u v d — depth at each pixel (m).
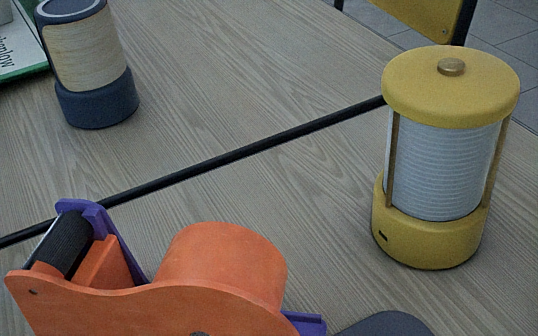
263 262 0.303
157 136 0.551
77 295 0.291
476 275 0.395
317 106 0.574
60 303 0.299
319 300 0.387
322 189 0.475
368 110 0.582
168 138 0.547
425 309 0.375
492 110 0.312
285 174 0.493
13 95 0.630
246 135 0.543
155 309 0.286
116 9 0.800
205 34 0.720
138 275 0.368
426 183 0.357
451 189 0.356
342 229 0.437
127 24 0.758
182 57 0.675
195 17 0.762
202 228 0.310
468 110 0.310
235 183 0.488
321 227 0.441
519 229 0.426
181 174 0.507
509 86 0.325
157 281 0.293
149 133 0.556
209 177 0.497
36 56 0.694
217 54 0.675
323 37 0.692
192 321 0.286
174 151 0.530
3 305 0.401
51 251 0.308
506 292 0.382
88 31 0.507
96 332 0.312
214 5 0.789
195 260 0.291
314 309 0.381
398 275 0.399
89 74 0.529
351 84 0.603
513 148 0.501
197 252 0.295
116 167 0.517
